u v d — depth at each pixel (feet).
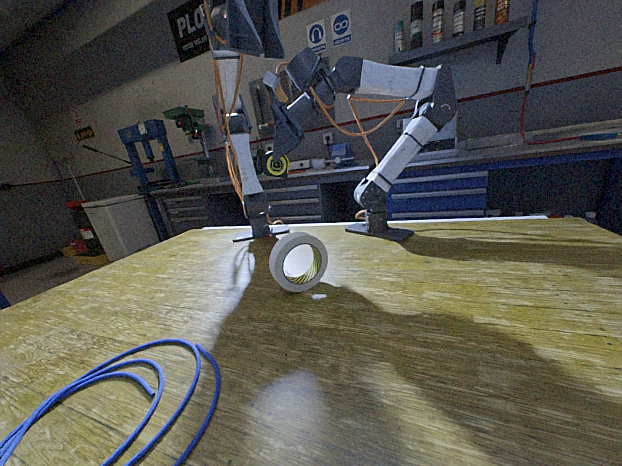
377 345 0.977
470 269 1.410
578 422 0.636
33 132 11.802
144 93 8.515
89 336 1.332
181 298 1.588
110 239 9.558
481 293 1.190
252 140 7.578
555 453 0.584
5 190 10.975
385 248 1.868
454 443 0.632
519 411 0.680
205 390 0.895
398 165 1.968
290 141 1.824
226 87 2.103
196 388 0.909
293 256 1.985
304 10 5.760
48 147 12.080
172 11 7.002
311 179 4.977
